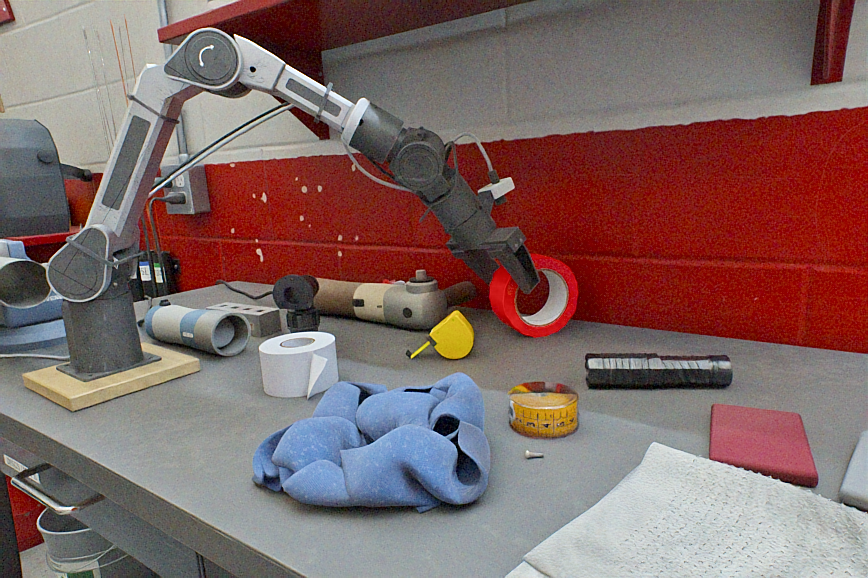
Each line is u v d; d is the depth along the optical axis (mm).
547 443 488
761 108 675
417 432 409
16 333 868
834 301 671
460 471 447
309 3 756
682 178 740
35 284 788
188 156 1356
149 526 586
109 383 648
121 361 685
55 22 1610
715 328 753
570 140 815
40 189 1479
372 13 820
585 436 498
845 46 618
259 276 1308
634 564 325
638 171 770
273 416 575
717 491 380
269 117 775
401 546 366
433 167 679
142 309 1102
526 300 909
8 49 1806
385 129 669
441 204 700
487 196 744
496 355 719
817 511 348
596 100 784
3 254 829
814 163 656
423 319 821
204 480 460
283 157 1178
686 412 535
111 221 653
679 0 702
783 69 655
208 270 1423
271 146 1193
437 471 392
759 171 689
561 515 389
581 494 412
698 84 708
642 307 803
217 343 784
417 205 1000
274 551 368
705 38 694
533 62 825
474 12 844
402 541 371
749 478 379
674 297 775
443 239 981
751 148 689
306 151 1135
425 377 656
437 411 454
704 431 497
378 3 773
